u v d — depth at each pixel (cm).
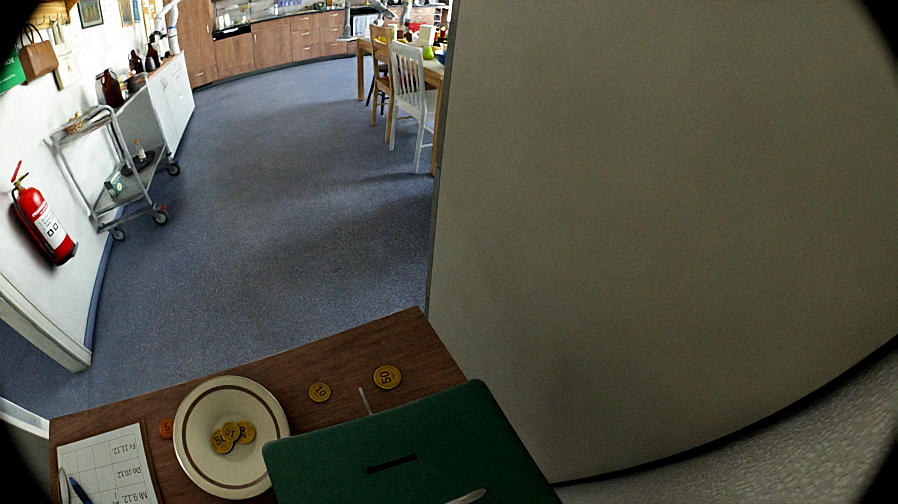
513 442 17.4
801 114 8.3
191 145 237.6
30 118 58.5
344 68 412.6
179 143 241.1
